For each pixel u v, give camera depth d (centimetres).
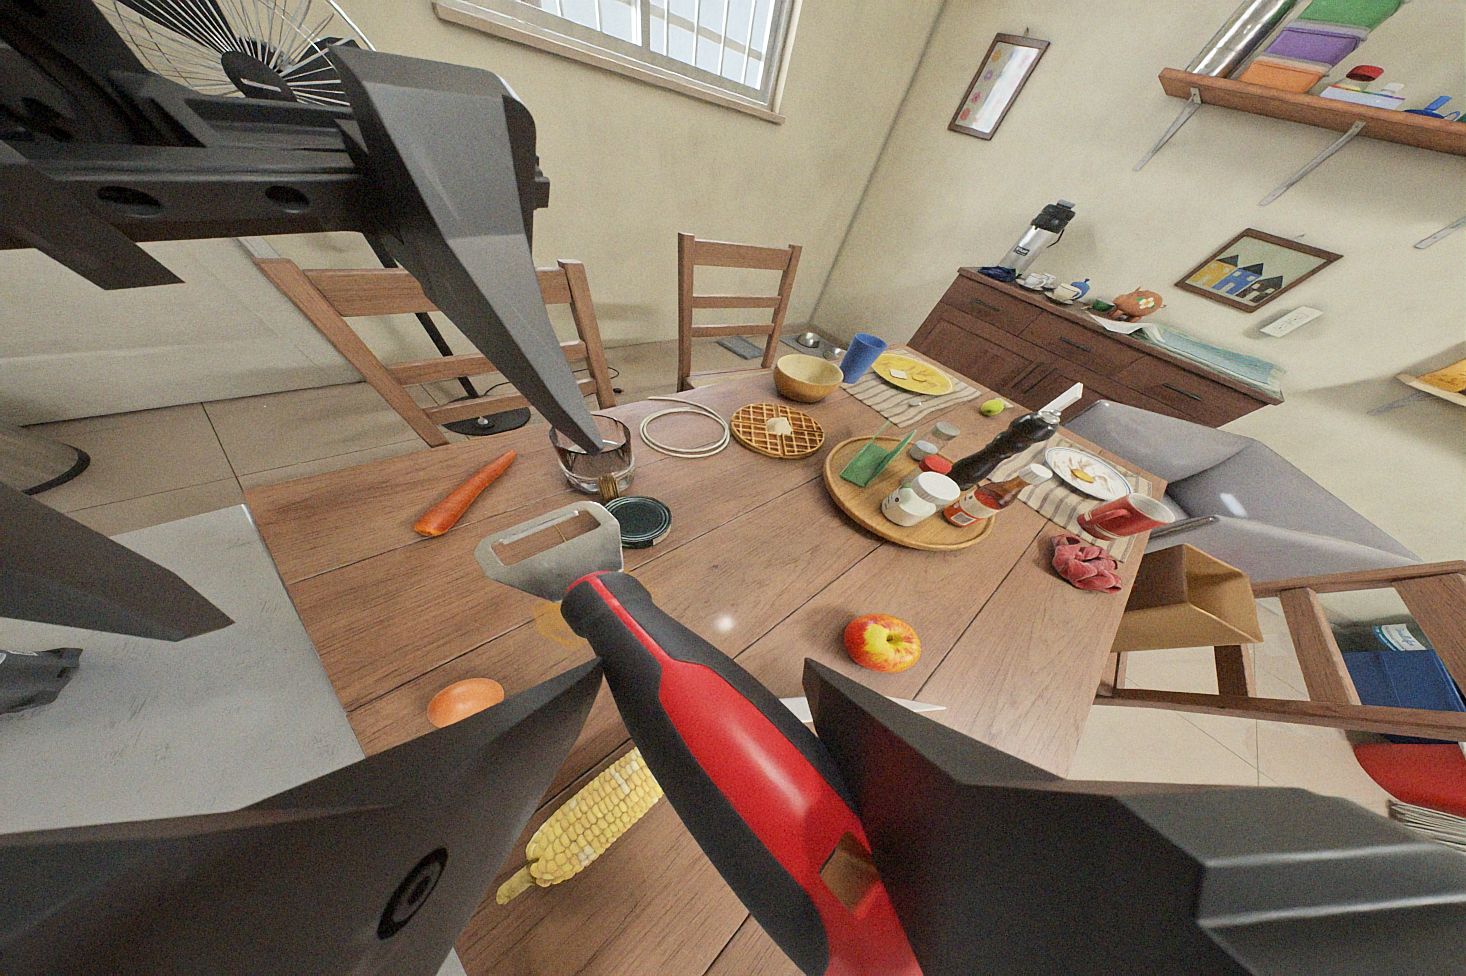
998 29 141.3
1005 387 176.9
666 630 9.6
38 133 5.2
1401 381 126.9
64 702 26.8
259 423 120.3
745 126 141.0
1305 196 119.5
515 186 6.9
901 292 220.1
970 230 181.7
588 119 113.6
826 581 44.9
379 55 5.3
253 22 73.3
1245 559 95.3
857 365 76.5
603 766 28.6
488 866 5.4
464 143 6.1
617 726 30.5
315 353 126.8
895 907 5.6
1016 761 5.3
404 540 37.0
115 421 109.9
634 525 41.1
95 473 98.9
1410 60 98.9
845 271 235.6
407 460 43.5
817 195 186.6
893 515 49.2
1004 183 164.3
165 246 92.7
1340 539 89.6
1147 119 130.8
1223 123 121.7
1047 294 153.6
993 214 172.6
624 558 41.0
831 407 73.6
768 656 37.2
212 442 112.2
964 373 186.0
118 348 101.7
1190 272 142.9
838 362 88.1
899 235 203.6
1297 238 124.6
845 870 7.1
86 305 92.8
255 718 28.3
